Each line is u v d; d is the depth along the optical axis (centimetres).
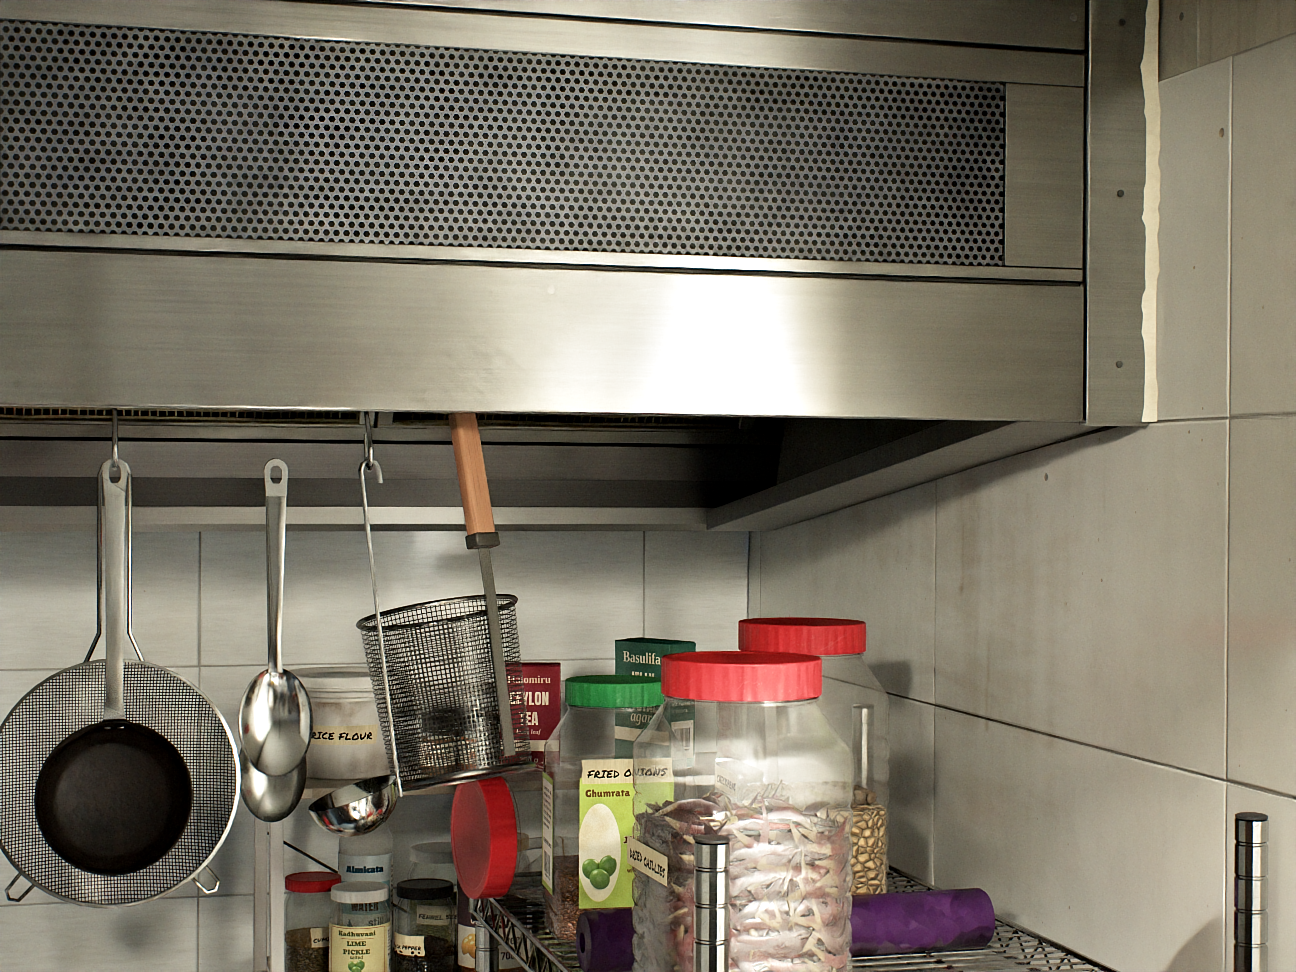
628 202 173.8
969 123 182.0
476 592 283.5
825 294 177.6
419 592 281.4
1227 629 173.8
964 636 223.7
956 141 181.7
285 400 165.3
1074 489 199.7
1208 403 176.5
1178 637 181.1
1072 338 183.8
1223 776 174.1
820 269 177.7
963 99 181.9
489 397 169.8
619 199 173.6
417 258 168.5
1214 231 175.8
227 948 274.8
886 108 179.9
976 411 181.4
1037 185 183.2
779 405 176.5
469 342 169.3
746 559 293.9
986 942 192.1
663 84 174.5
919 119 198.0
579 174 189.1
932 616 231.8
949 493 227.6
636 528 276.7
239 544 274.9
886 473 223.0
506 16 170.3
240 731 168.1
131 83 178.4
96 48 162.1
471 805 211.8
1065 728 201.3
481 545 175.0
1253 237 170.1
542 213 171.8
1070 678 200.3
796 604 274.7
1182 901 180.3
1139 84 185.1
